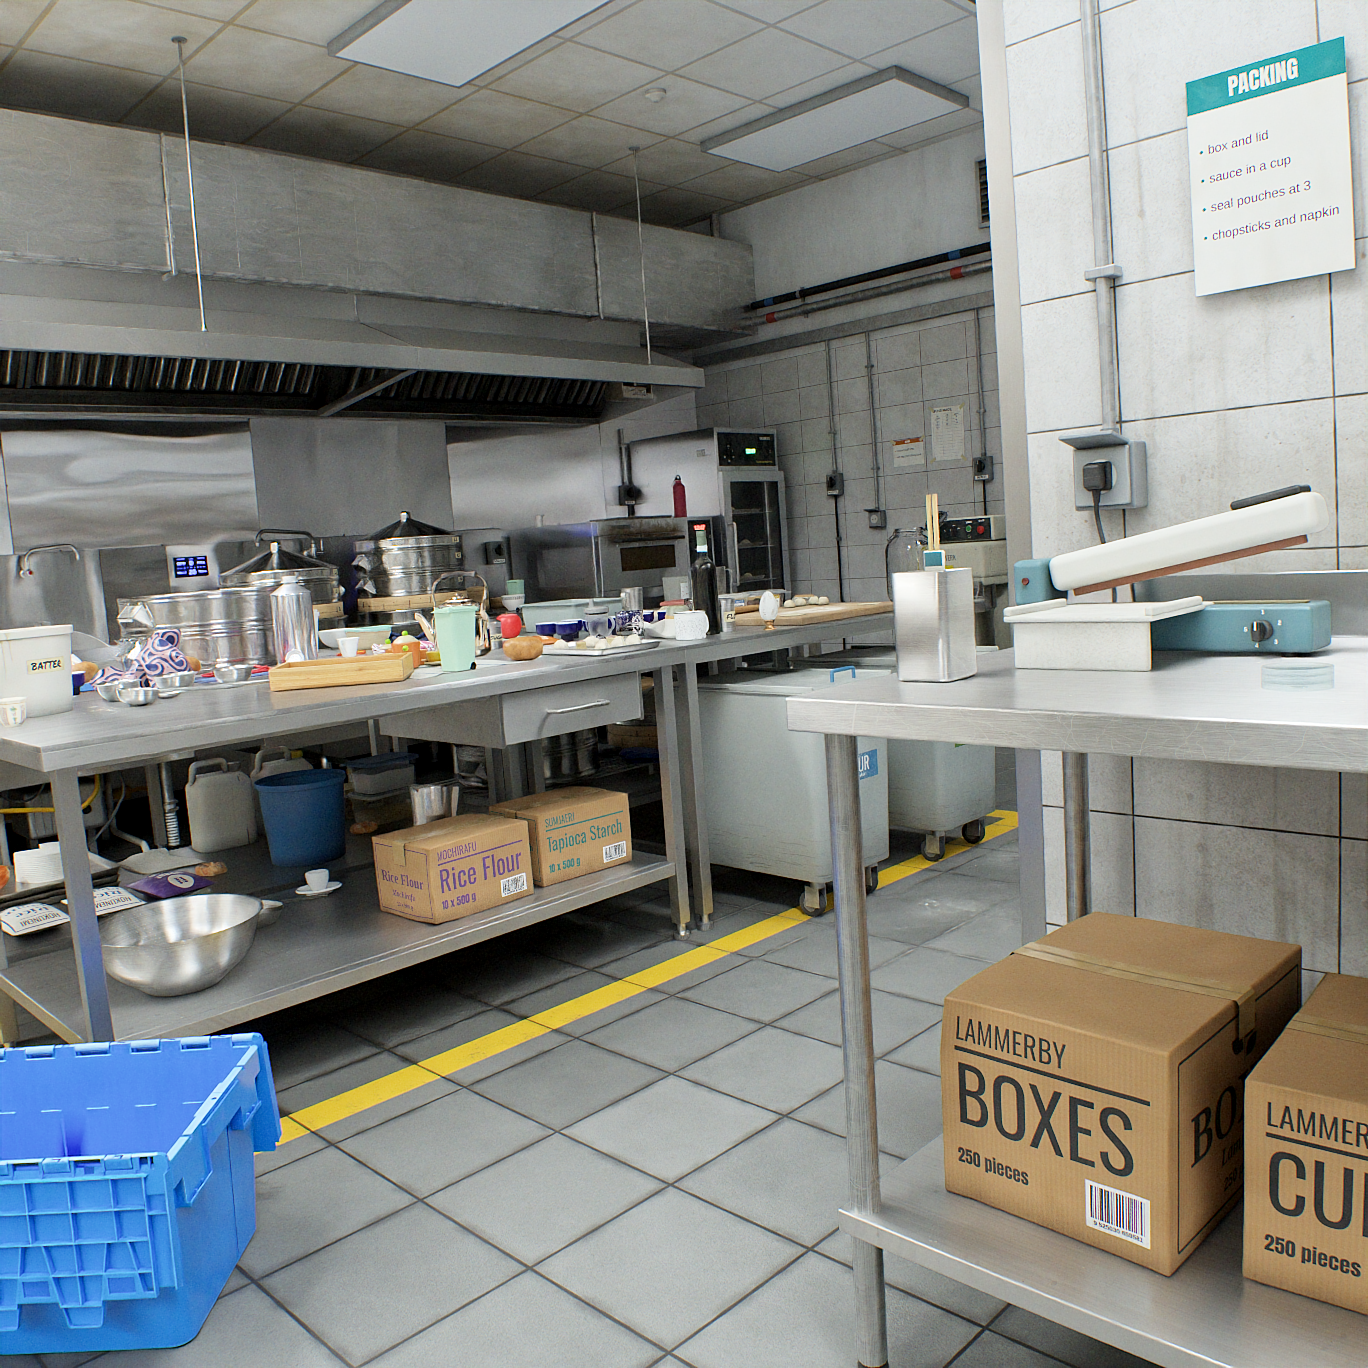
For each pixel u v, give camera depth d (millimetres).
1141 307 1683
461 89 5187
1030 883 1933
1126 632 1338
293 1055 2577
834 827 1355
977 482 6491
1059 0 1702
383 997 2901
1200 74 1577
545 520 7024
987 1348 1480
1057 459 1807
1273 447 1580
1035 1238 1322
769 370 7425
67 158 4500
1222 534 1404
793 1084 2279
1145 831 1782
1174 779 1740
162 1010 2296
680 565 6703
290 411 5757
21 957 2726
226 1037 1893
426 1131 2187
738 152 6177
